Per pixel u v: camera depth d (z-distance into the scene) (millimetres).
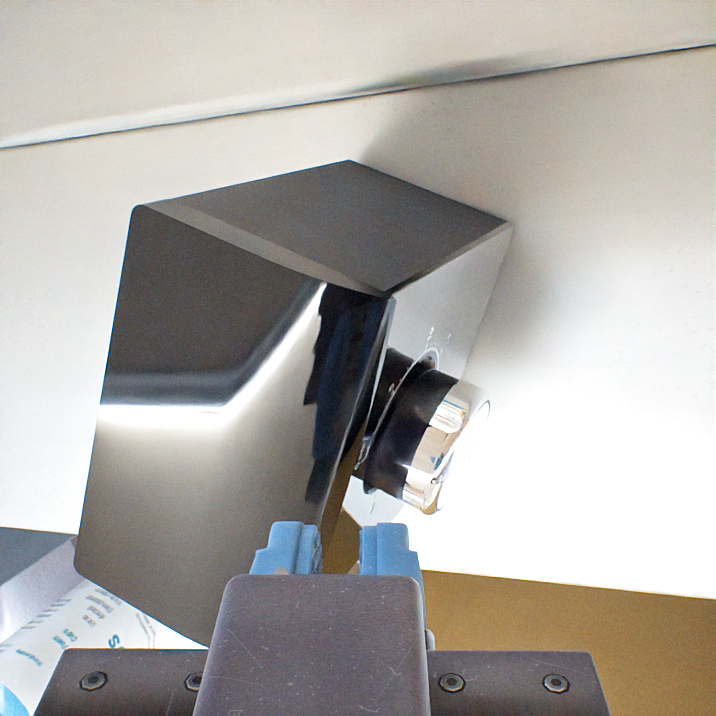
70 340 473
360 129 372
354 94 341
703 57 312
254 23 339
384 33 320
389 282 249
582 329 358
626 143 330
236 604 136
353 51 326
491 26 304
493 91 345
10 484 526
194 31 351
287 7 332
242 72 347
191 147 408
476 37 307
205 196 272
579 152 338
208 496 266
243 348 246
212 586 277
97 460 281
